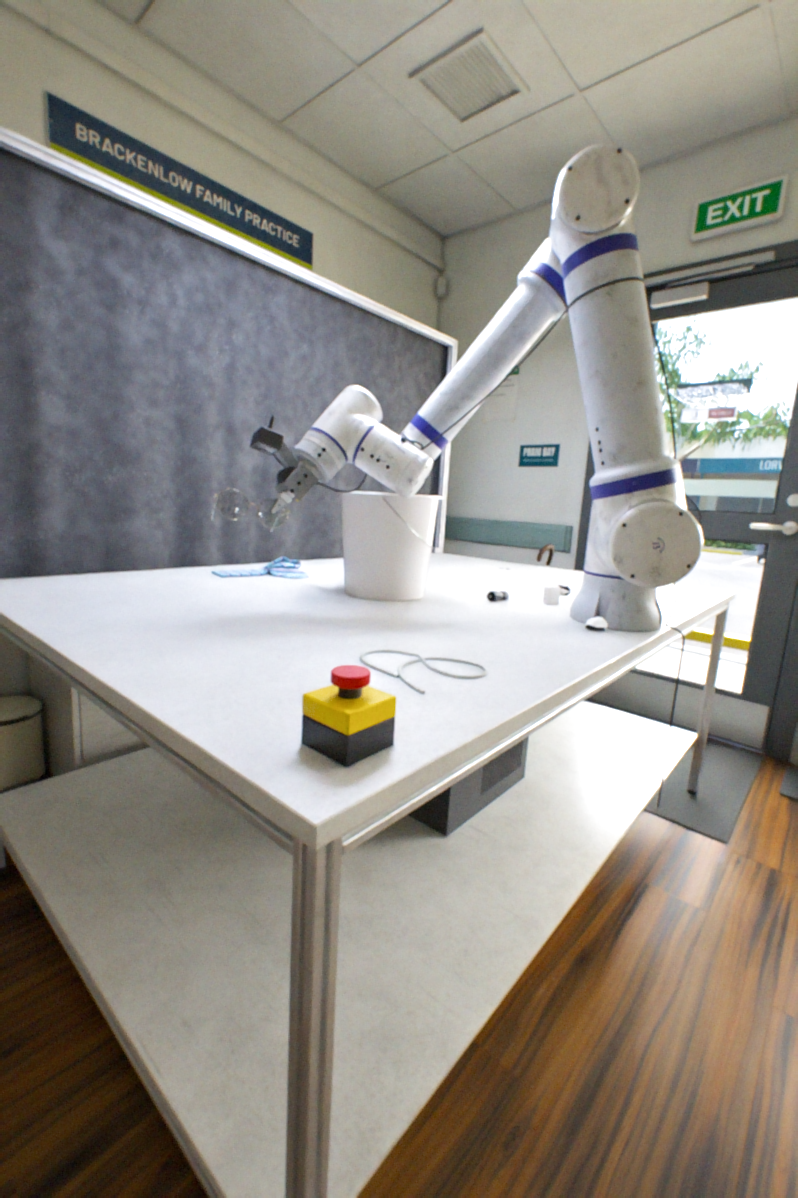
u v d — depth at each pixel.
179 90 1.966
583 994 1.119
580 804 1.432
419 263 3.053
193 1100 0.687
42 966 1.111
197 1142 0.643
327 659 0.807
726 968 1.204
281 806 0.427
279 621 1.030
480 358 1.111
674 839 1.674
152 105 1.908
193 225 1.477
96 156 1.801
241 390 1.710
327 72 1.981
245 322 1.685
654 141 2.247
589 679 0.818
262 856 1.155
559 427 2.803
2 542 1.299
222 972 0.872
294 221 2.409
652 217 2.416
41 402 1.304
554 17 1.708
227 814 1.298
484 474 3.137
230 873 1.098
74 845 1.156
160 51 1.900
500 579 1.804
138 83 1.844
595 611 1.148
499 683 0.743
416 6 1.697
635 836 1.678
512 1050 0.995
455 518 3.283
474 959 0.925
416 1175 0.802
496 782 1.417
